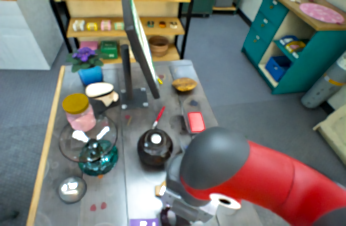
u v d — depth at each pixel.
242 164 0.241
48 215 0.546
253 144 0.270
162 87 0.920
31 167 1.516
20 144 1.628
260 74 2.561
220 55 2.758
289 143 1.899
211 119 0.825
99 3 1.987
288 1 1.953
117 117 0.785
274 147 1.852
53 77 2.168
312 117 2.155
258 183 0.241
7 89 1.995
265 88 2.394
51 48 2.278
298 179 0.237
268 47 2.304
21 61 2.117
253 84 2.420
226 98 2.215
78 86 0.873
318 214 0.195
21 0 1.720
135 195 0.603
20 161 1.538
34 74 2.170
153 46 2.212
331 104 2.157
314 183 0.227
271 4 2.155
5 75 2.118
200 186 0.269
